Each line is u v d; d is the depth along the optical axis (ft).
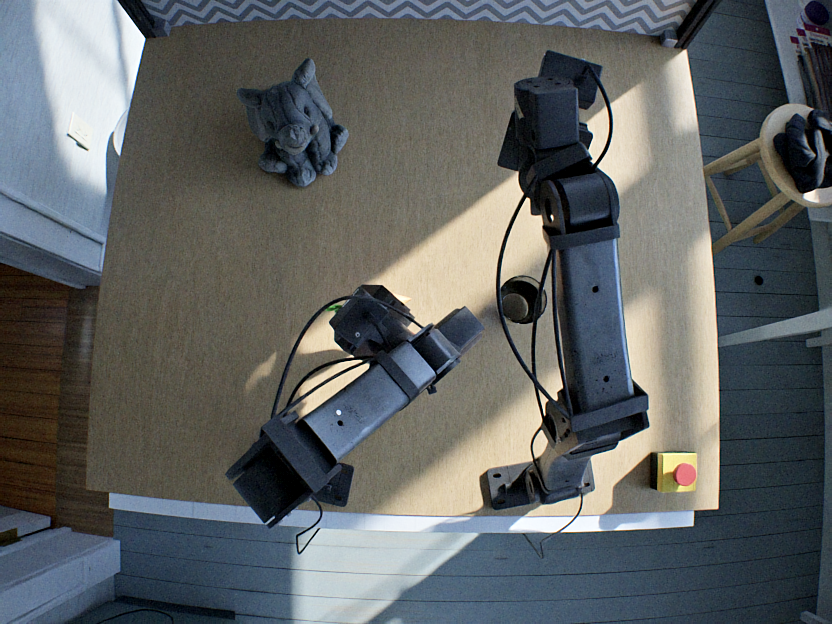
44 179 4.170
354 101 3.448
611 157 3.401
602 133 3.428
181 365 3.168
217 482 3.061
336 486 3.034
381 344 2.535
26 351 5.606
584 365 1.684
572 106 1.632
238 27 3.543
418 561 5.309
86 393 5.522
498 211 3.334
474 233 3.310
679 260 3.296
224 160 3.378
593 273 1.629
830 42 5.056
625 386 1.694
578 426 1.659
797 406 5.574
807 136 4.025
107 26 4.880
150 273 3.257
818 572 5.261
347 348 2.591
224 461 3.081
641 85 3.492
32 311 5.681
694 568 5.293
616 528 3.044
